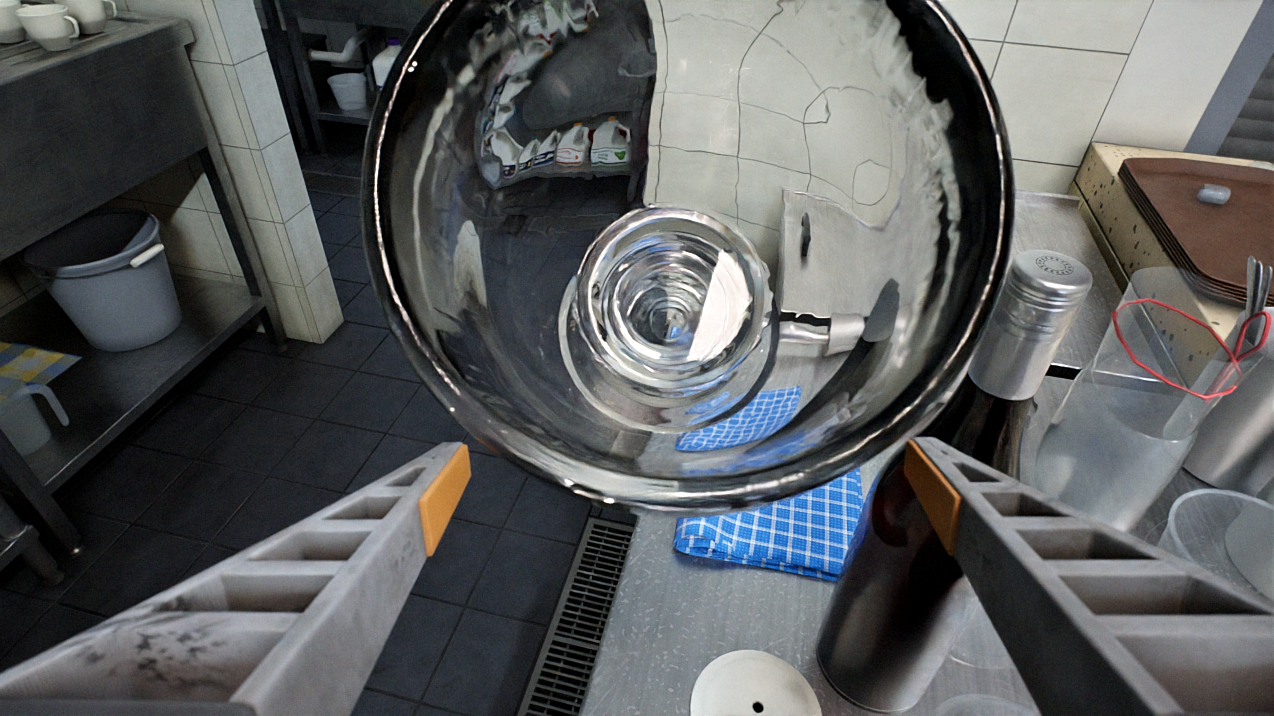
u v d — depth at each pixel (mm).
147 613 86
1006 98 1265
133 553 1525
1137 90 1209
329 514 110
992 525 100
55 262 1700
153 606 87
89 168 1373
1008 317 293
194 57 1603
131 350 1739
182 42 1521
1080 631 78
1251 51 1192
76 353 1723
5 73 1228
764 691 452
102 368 1684
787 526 560
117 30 1459
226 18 1550
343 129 3330
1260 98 2699
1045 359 298
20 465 1357
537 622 1432
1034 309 283
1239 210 1026
